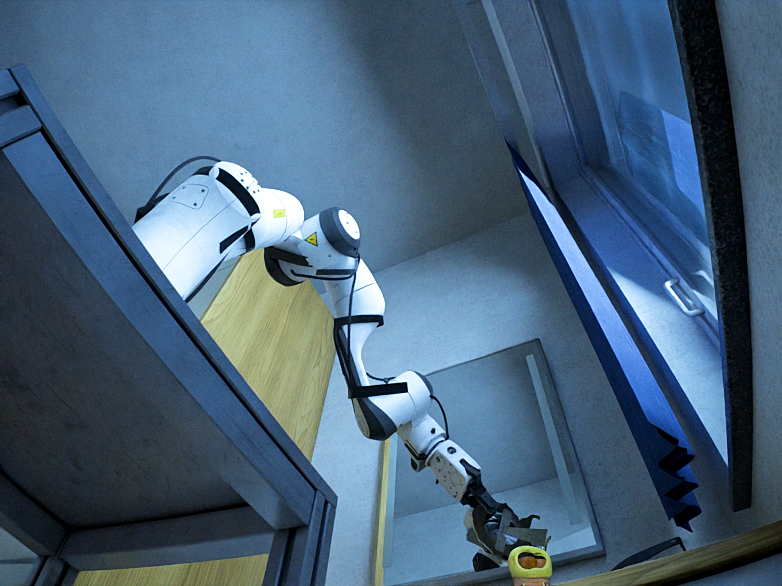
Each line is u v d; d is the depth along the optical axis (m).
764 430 0.544
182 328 0.335
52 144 0.261
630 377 0.751
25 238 0.253
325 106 2.009
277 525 0.407
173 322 0.324
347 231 0.927
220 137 2.080
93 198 0.281
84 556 0.466
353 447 1.518
